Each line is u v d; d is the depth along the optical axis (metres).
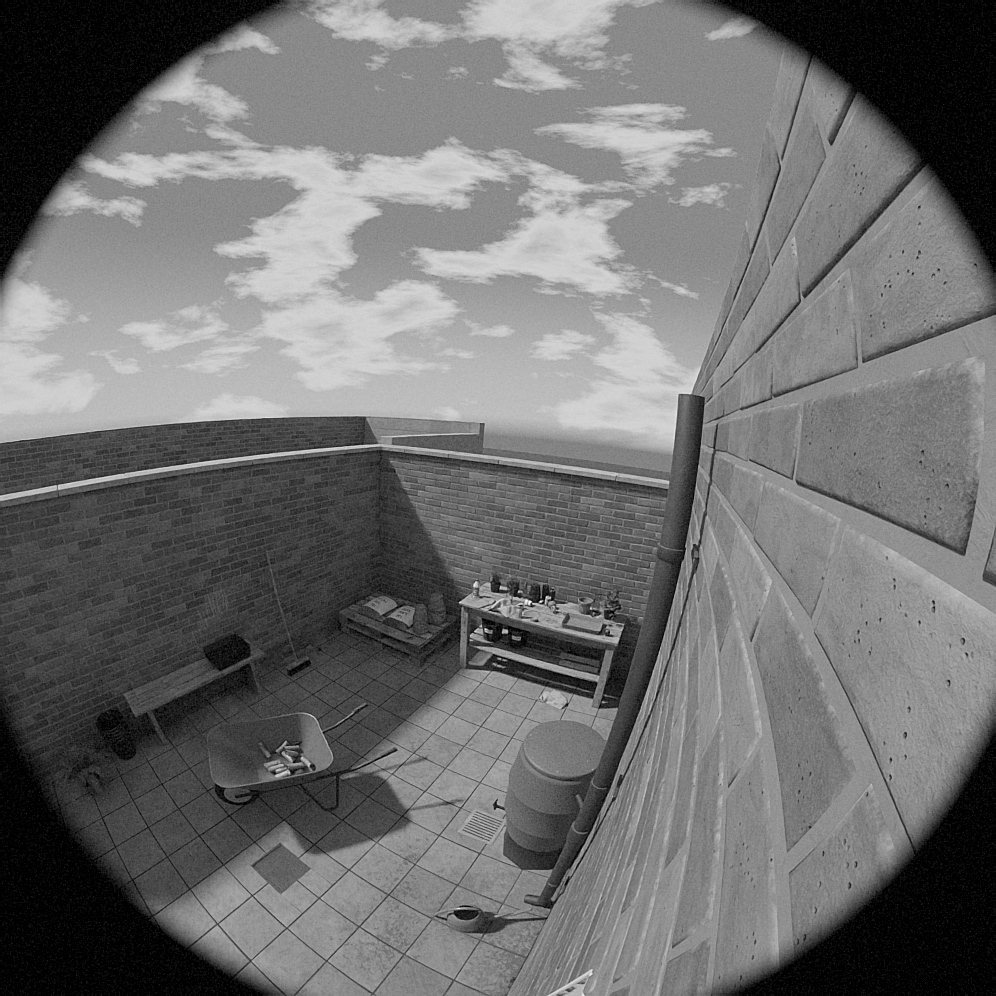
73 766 1.061
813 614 0.175
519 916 1.348
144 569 2.181
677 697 0.618
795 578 0.216
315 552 4.048
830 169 0.110
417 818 2.090
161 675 2.269
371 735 2.879
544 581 4.172
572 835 1.171
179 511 2.479
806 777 0.110
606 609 3.647
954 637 0.052
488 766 2.699
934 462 0.074
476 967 0.984
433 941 1.131
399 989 0.795
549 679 3.982
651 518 3.602
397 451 4.673
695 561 0.851
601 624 3.610
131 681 1.971
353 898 1.328
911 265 0.071
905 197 0.062
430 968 0.951
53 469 2.529
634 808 0.590
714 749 0.278
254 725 2.075
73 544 1.568
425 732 3.030
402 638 4.050
